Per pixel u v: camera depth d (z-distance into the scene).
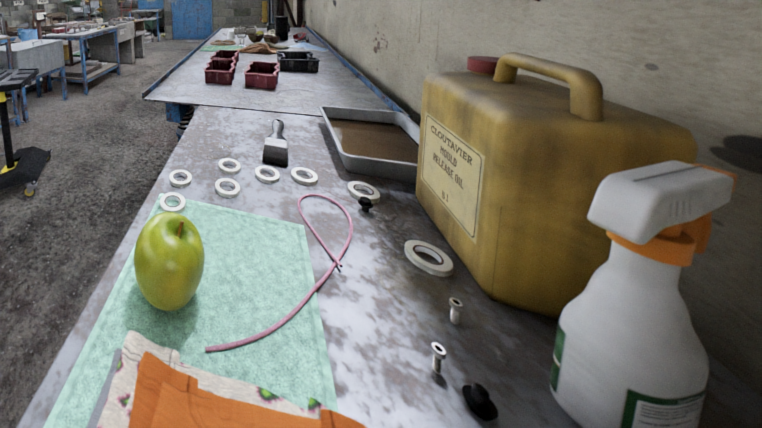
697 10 0.320
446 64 0.764
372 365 0.285
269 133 0.755
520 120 0.301
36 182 1.826
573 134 0.284
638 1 0.370
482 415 0.245
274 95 1.155
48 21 11.385
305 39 2.157
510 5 0.564
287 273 0.378
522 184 0.304
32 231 1.546
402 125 0.710
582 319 0.235
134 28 5.353
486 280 0.335
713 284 0.310
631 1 0.377
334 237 0.432
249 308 0.339
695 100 0.322
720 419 0.238
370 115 0.755
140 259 0.334
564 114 0.293
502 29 0.583
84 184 1.914
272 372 0.281
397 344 0.300
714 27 0.308
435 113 0.430
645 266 0.217
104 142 2.460
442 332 0.308
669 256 0.208
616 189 0.216
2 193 1.875
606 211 0.218
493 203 0.323
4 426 0.835
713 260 0.309
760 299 0.280
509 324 0.311
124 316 0.339
